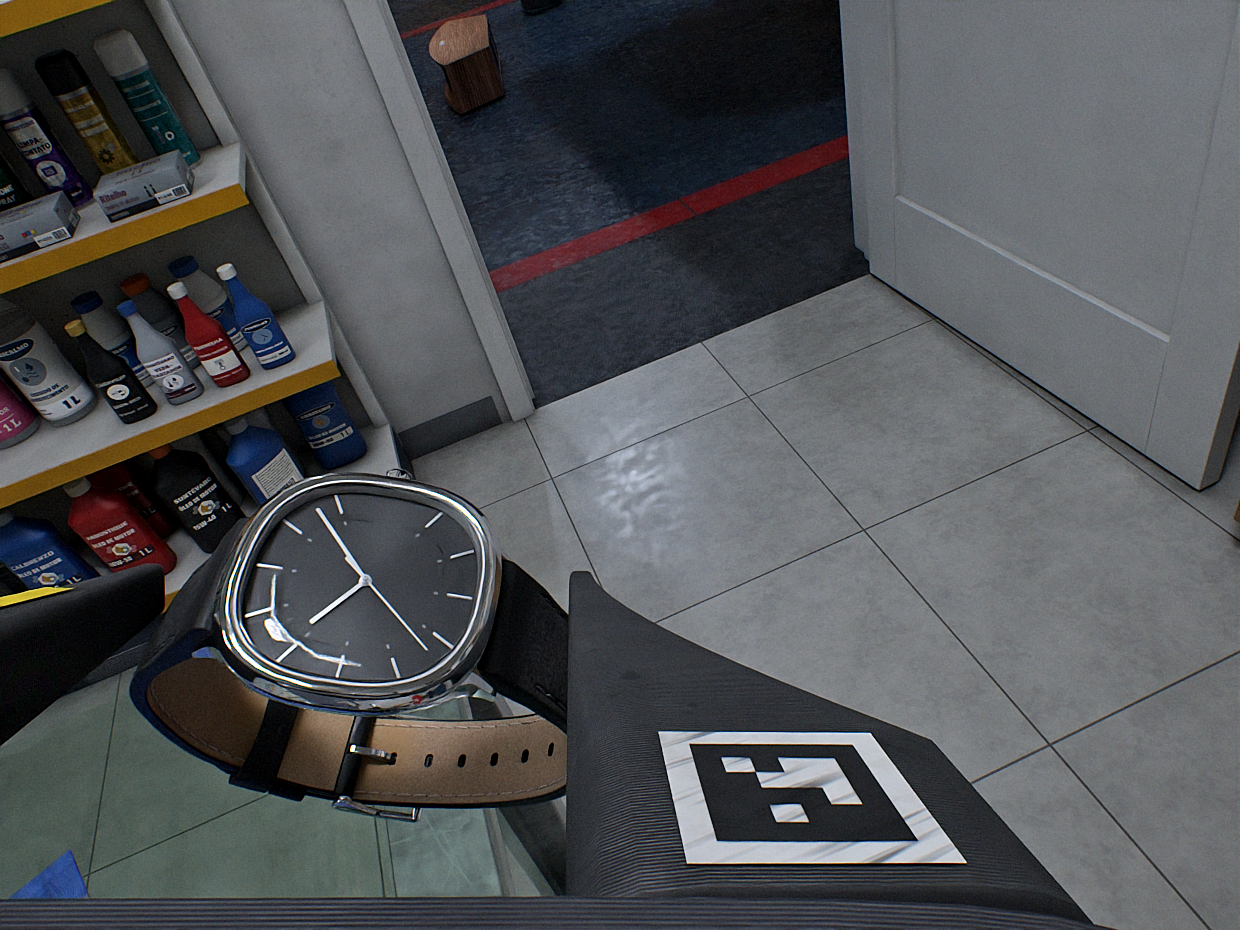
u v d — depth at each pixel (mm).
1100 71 1236
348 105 1492
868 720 77
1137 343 1364
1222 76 1071
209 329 1388
